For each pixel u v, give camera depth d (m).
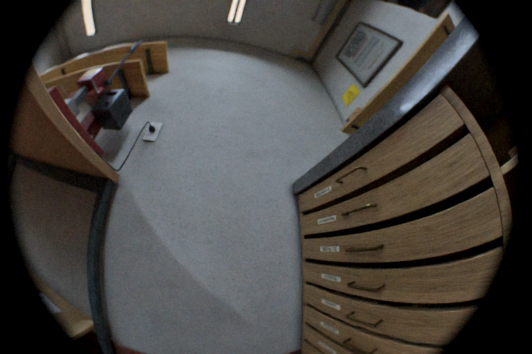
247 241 0.520
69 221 0.253
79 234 0.264
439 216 0.120
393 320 0.114
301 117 0.967
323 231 0.425
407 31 0.372
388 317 0.128
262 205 0.605
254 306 0.404
